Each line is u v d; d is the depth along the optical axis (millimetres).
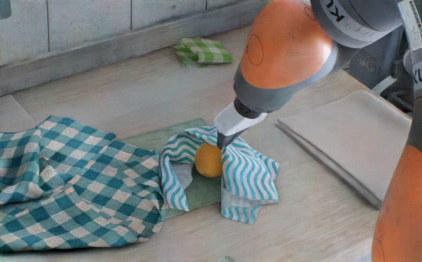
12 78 1928
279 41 1420
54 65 1973
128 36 2048
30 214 1610
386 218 1093
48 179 1683
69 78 1996
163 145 1814
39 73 1961
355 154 1809
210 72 2047
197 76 2030
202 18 2146
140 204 1661
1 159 1744
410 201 1070
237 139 1800
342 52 1494
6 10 1783
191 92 1977
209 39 2166
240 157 1714
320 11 1320
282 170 1771
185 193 1697
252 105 1542
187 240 1595
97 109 1905
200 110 1923
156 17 2097
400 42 2316
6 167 1723
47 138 1801
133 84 1990
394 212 1082
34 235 1567
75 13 1965
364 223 1657
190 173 1734
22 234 1569
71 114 1885
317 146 1814
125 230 1574
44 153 1761
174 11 2119
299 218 1659
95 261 1540
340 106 1947
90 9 1982
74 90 1958
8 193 1640
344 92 2010
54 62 1969
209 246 1586
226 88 1997
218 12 2165
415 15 1118
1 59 1917
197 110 1922
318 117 1908
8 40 1903
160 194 1650
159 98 1951
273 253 1580
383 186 1726
